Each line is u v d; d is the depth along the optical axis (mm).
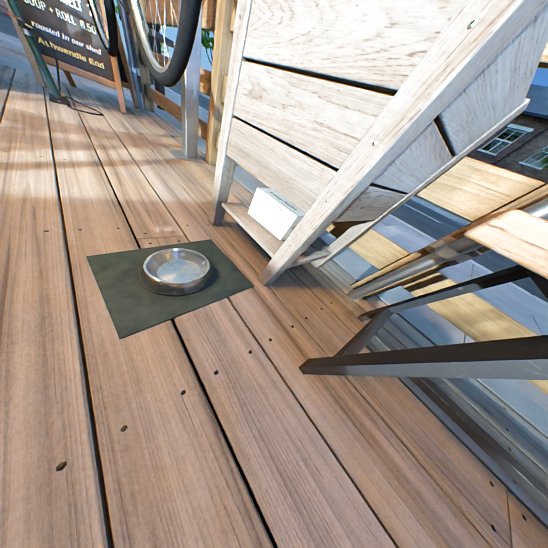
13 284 327
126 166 818
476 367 154
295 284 598
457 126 237
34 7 1085
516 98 246
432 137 232
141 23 577
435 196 447
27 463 203
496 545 284
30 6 1079
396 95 181
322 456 293
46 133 797
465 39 141
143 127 1400
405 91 175
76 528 185
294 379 369
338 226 680
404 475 311
